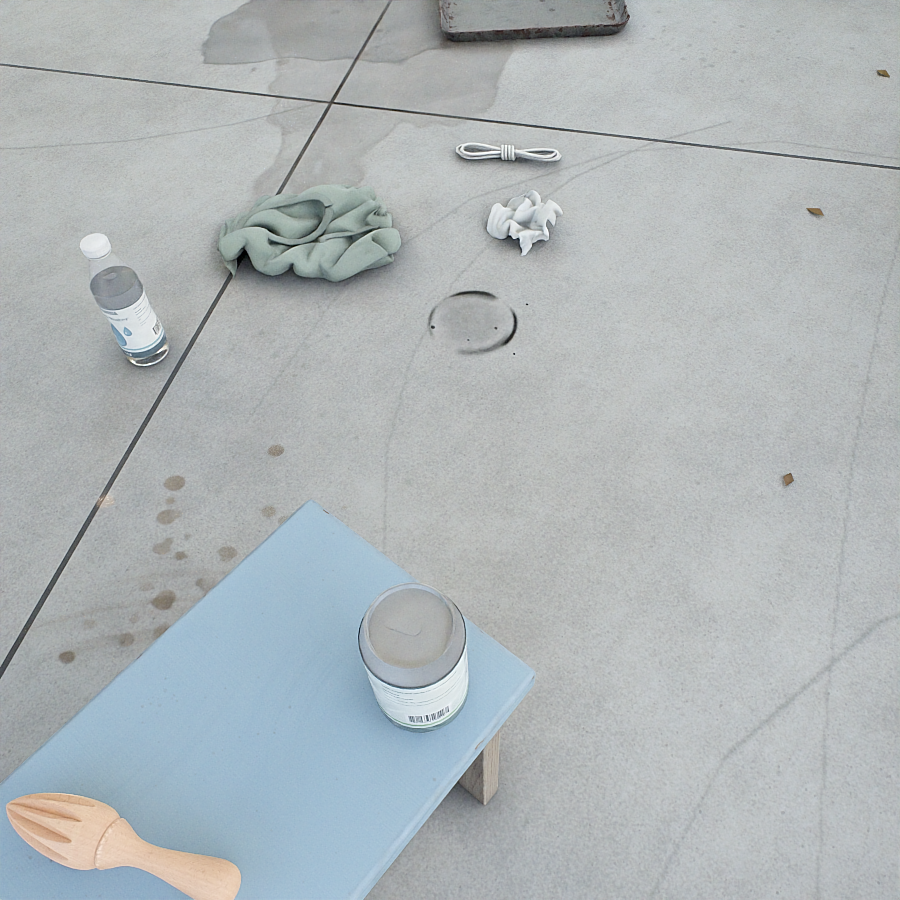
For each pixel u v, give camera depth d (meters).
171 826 0.540
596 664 0.894
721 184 1.357
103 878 0.523
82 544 1.004
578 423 1.084
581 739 0.849
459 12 1.706
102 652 0.922
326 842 0.531
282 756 0.563
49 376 1.165
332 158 1.435
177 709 0.584
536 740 0.850
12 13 1.774
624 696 0.873
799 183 1.351
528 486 1.030
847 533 0.976
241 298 1.242
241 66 1.619
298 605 0.628
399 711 0.522
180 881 0.497
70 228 1.351
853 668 0.882
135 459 1.075
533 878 0.776
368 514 1.014
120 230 1.344
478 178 1.389
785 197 1.332
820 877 0.768
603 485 1.027
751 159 1.392
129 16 1.748
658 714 0.861
